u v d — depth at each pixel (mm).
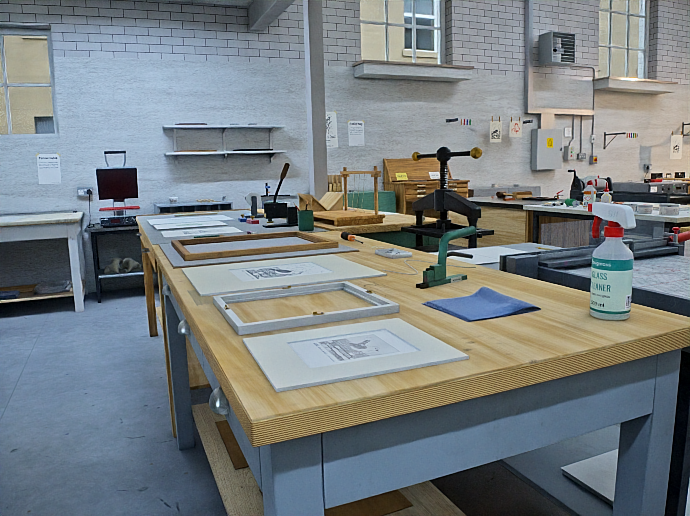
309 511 725
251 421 646
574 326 969
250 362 838
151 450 2353
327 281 1421
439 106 6956
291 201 6368
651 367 959
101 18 5336
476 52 7062
